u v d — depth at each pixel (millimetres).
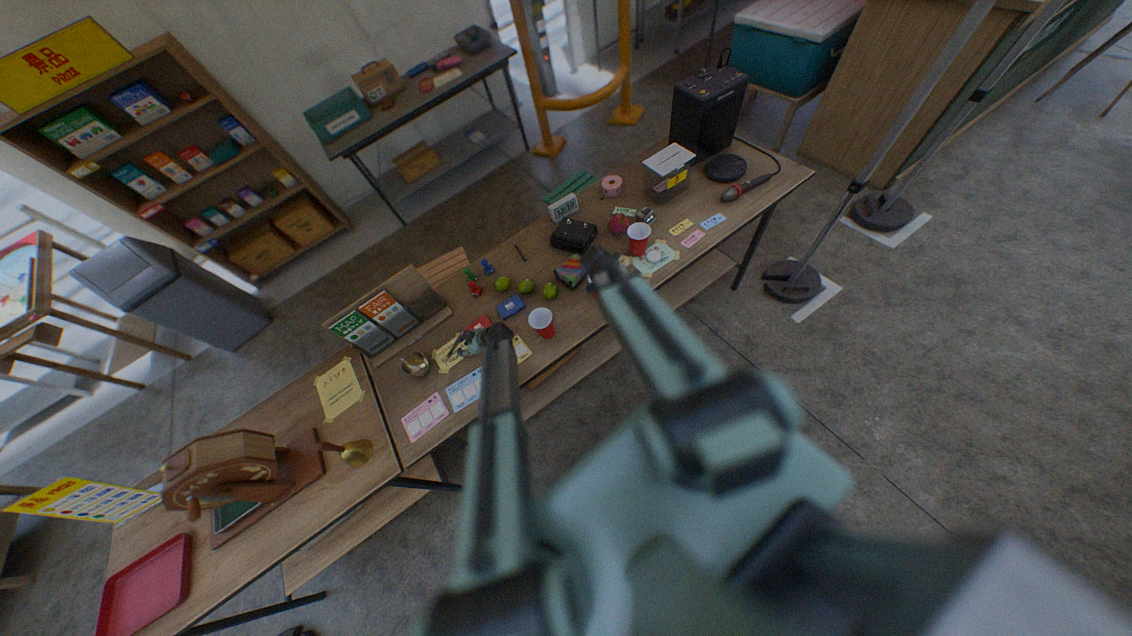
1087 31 2026
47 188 2411
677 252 1189
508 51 2308
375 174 3046
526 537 419
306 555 1448
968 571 220
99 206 2612
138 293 1933
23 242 2109
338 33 2322
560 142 2789
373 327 1171
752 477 365
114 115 1941
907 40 1508
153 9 1853
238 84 2235
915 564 265
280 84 2344
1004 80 1729
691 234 1213
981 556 221
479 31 2484
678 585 207
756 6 1958
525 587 339
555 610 327
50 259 2084
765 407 363
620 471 526
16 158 2259
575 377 1574
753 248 1531
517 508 430
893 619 235
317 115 2316
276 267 2715
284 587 1418
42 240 2112
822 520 438
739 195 1220
